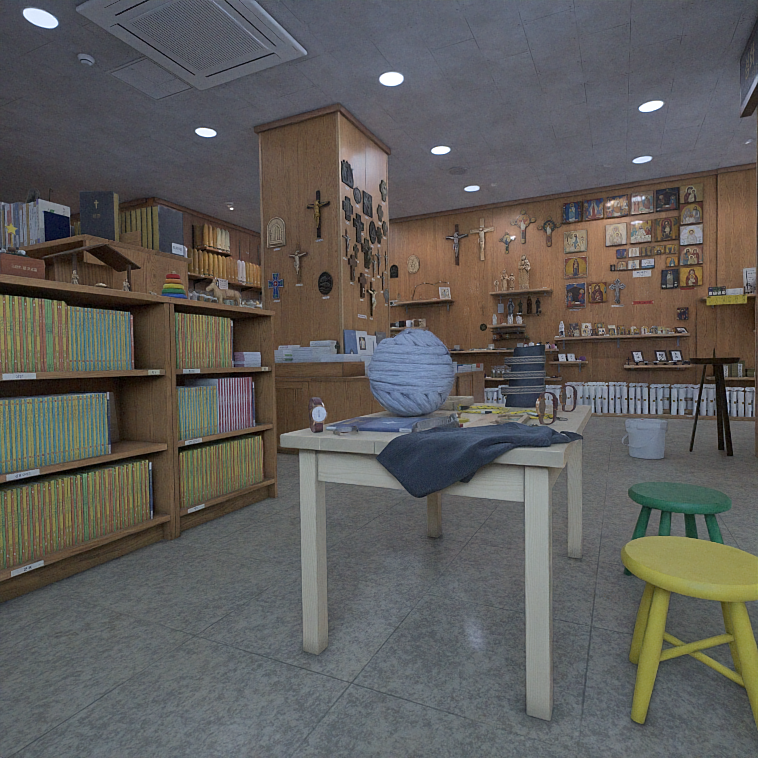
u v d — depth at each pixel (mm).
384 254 4783
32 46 3203
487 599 1423
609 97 3943
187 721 955
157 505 1969
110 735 922
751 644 873
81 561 1660
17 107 3950
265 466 2548
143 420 1988
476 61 3440
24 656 1179
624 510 2233
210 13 2874
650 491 1464
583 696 1008
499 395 6356
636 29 3132
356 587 1512
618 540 1867
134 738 914
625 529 1986
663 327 5641
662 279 5752
